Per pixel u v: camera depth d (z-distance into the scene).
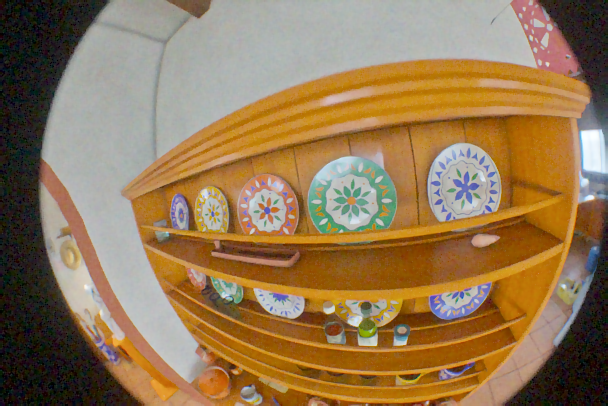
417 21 0.268
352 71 0.127
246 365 0.415
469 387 0.156
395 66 0.115
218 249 0.371
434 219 0.326
